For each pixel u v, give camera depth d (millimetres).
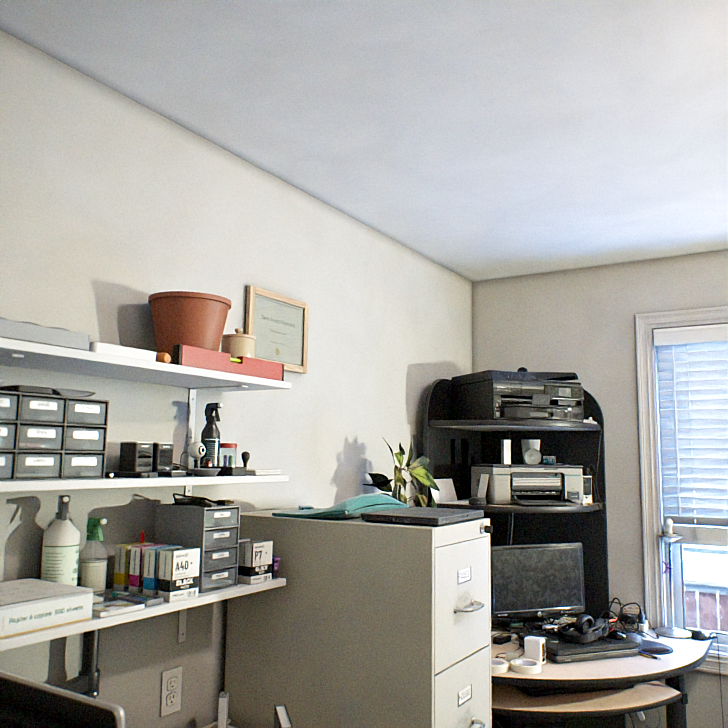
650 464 3246
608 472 3349
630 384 3343
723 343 3160
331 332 2665
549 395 2972
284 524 2007
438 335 3451
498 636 2879
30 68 1659
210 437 1969
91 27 1587
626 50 1647
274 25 1571
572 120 1993
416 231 2995
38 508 1614
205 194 2133
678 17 1521
